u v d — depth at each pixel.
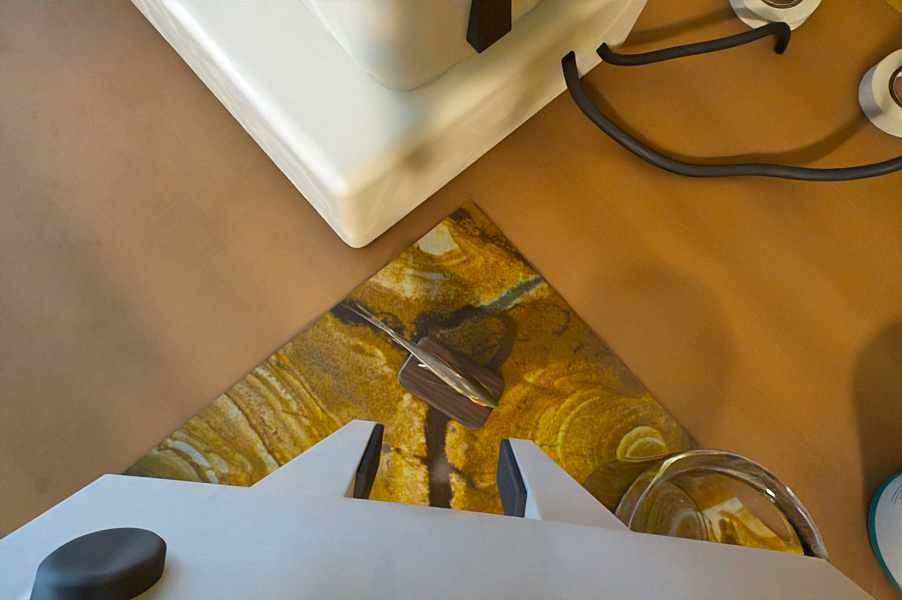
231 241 0.284
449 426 0.271
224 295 0.277
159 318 0.272
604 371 0.283
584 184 0.308
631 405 0.281
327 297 0.281
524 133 0.311
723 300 0.299
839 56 0.339
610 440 0.276
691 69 0.330
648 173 0.312
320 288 0.282
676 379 0.287
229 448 0.260
